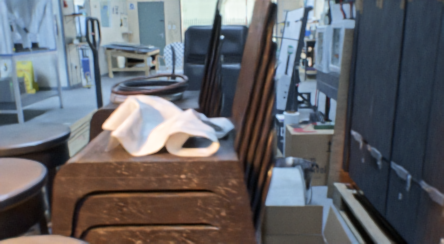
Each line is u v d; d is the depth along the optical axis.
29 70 6.864
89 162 0.763
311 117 3.107
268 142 0.772
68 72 7.090
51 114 5.061
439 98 1.237
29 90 6.598
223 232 0.791
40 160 1.246
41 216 0.936
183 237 0.803
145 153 0.795
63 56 7.017
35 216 0.908
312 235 1.583
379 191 1.719
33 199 0.902
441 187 1.232
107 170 0.765
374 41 1.764
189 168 0.766
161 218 0.788
